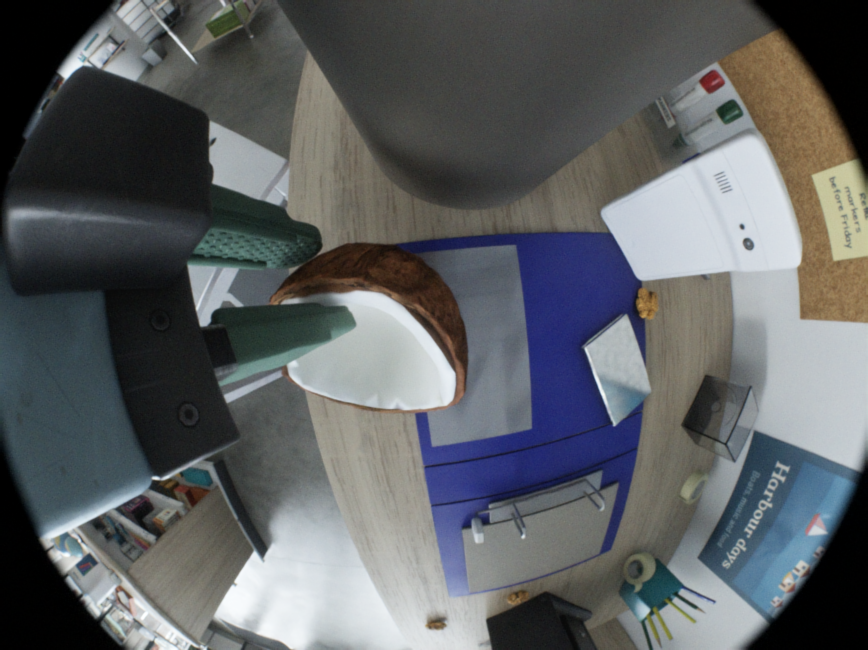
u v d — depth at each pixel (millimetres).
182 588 351
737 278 211
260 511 1081
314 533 1104
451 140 84
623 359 201
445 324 106
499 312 200
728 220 86
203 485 937
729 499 176
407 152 108
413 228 196
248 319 62
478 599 216
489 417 202
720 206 87
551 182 201
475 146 86
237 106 983
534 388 204
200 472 898
